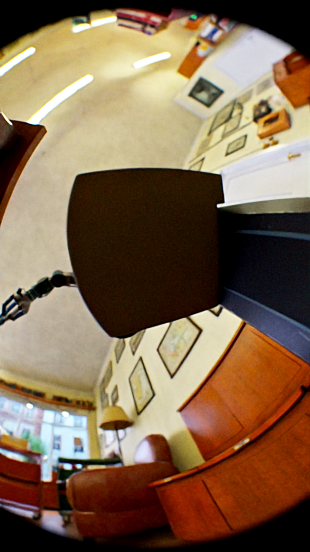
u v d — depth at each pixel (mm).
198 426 750
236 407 619
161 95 2090
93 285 235
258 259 203
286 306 162
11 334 2732
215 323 1115
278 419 205
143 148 2518
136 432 1375
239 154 1290
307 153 550
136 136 2388
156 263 255
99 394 3442
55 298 2888
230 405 660
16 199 2094
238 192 1354
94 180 191
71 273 683
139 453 806
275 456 132
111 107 1987
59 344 3179
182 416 928
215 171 1723
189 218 250
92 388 3855
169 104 2232
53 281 604
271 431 197
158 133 2469
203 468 249
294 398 189
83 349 3396
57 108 1643
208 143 2109
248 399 582
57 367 3328
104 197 203
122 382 2335
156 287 268
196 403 883
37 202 2270
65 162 2195
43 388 3182
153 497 282
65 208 2485
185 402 956
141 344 2187
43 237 2503
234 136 1419
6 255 2321
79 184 187
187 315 306
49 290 612
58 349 3204
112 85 1719
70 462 867
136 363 2071
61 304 2959
